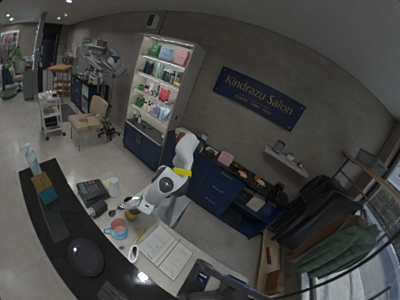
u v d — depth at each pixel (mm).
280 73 1221
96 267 288
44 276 429
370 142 929
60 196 404
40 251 571
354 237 506
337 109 1053
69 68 2595
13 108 1439
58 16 1646
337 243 575
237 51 1330
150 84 1873
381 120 791
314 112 1186
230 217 1786
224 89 1516
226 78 1462
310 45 933
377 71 495
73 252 281
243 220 1914
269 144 1521
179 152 739
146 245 664
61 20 2117
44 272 457
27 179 342
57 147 1600
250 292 264
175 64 1442
